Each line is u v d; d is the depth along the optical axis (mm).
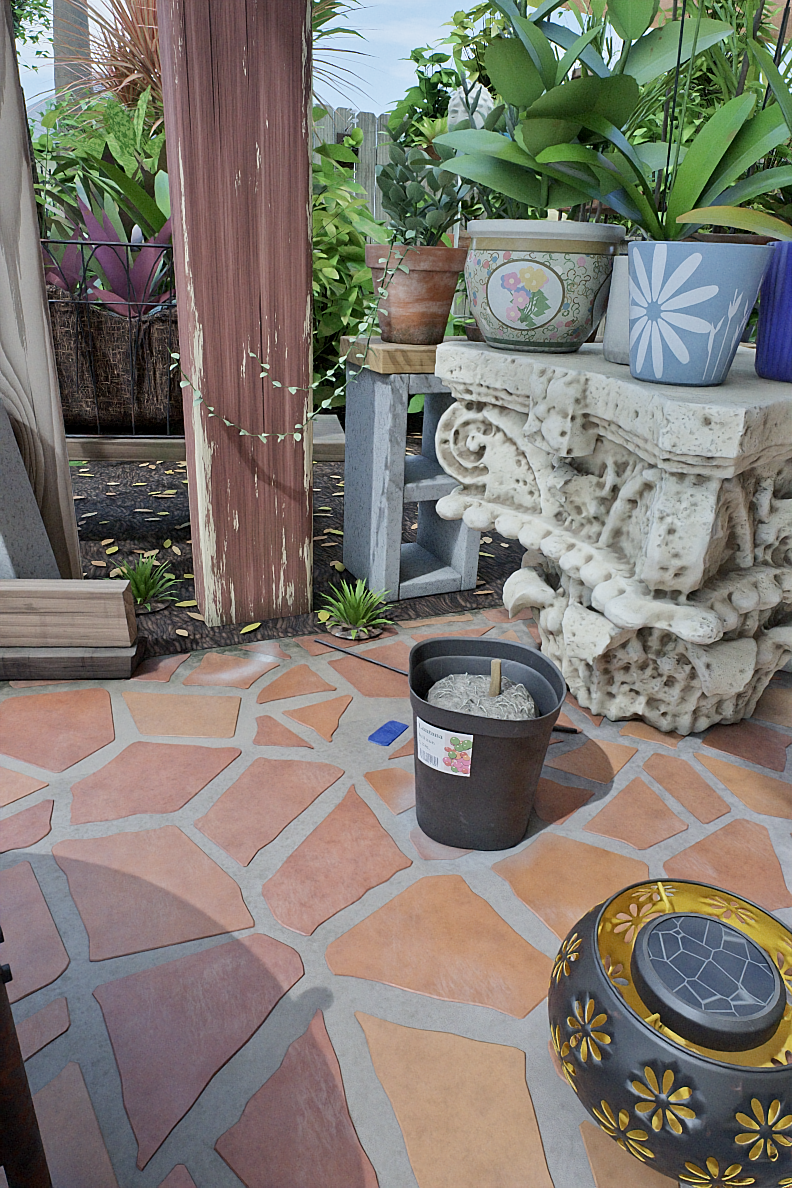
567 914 722
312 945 680
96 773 887
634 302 767
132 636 1092
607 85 848
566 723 1021
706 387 767
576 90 803
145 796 853
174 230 1068
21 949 662
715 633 762
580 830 831
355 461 1373
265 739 961
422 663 841
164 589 1370
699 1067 452
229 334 1081
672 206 896
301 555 1255
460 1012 625
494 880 759
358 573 1432
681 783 912
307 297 1104
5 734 950
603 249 932
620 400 786
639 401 743
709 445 675
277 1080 566
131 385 1387
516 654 847
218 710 1018
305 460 1196
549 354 988
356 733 983
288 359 1126
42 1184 456
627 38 911
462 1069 579
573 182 894
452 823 781
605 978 500
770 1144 540
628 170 904
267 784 880
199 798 855
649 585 781
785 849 816
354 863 771
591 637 937
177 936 681
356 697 1063
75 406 1401
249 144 1001
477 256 966
